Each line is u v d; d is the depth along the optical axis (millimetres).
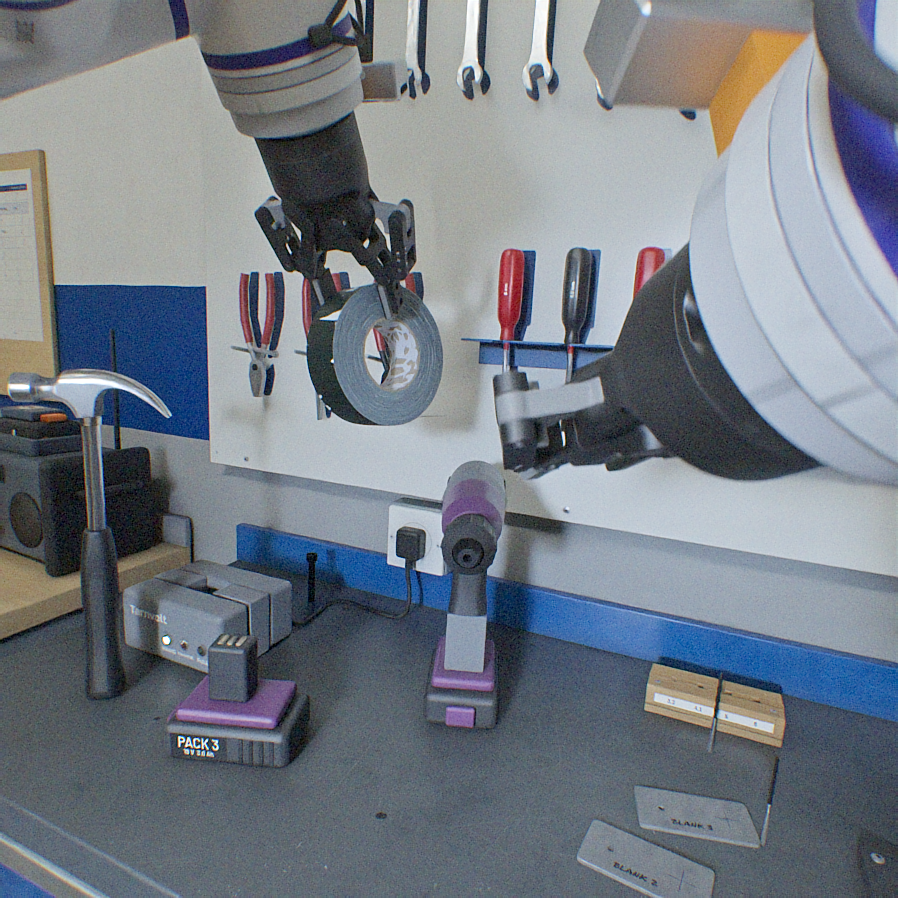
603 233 669
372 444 835
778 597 682
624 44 153
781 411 124
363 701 625
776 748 584
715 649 699
